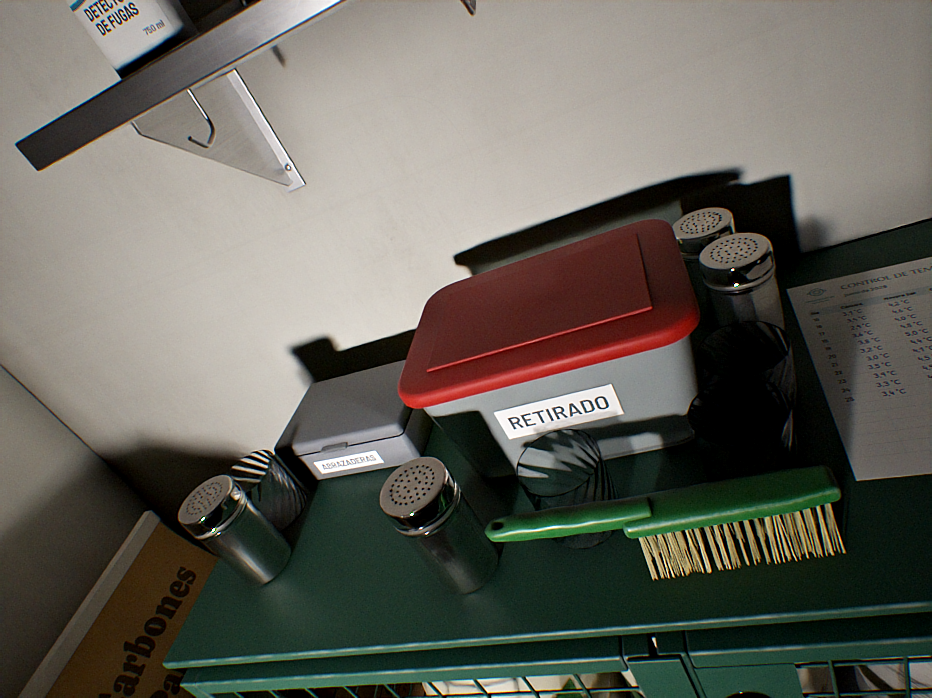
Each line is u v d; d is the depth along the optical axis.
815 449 0.540
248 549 0.680
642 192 0.752
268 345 1.004
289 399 1.076
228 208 0.856
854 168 0.697
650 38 0.648
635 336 0.513
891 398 0.547
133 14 0.573
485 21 0.663
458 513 0.538
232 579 0.742
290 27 0.472
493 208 0.795
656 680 0.494
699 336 0.726
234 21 0.475
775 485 0.461
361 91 0.729
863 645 0.427
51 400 1.180
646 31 0.645
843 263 0.718
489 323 0.629
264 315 0.966
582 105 0.700
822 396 0.581
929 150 0.673
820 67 0.641
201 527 0.648
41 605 1.094
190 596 1.119
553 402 0.581
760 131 0.688
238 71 0.737
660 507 0.487
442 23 0.670
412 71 0.706
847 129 0.673
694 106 0.683
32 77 0.782
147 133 0.596
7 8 0.733
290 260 0.894
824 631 0.442
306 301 0.936
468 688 0.895
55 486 1.169
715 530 0.482
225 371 1.057
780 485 0.460
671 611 0.481
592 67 0.674
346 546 0.701
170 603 1.097
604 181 0.750
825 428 0.552
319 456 0.793
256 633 0.654
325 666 0.606
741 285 0.596
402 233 0.838
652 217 0.769
